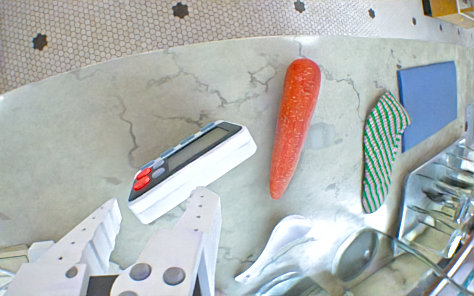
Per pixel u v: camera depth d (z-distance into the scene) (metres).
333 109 0.277
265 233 0.275
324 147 0.282
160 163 0.179
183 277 0.052
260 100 0.240
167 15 0.964
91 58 0.883
